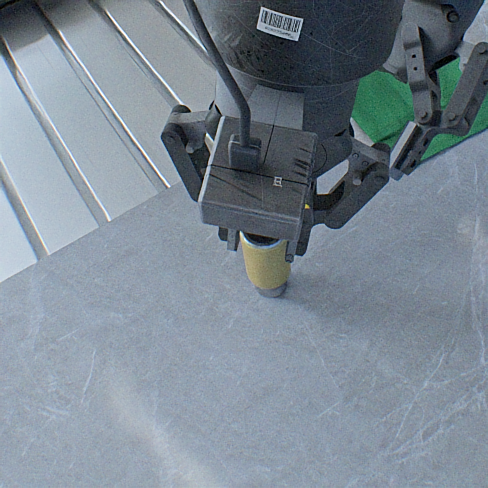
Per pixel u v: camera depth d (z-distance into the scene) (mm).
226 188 259
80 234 498
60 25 678
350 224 499
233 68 315
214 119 360
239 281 467
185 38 675
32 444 380
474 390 402
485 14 671
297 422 393
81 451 378
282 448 381
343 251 482
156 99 599
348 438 384
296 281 466
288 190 260
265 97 300
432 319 441
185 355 427
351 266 473
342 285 462
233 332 439
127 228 500
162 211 511
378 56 300
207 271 473
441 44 428
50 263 478
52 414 395
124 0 704
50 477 365
